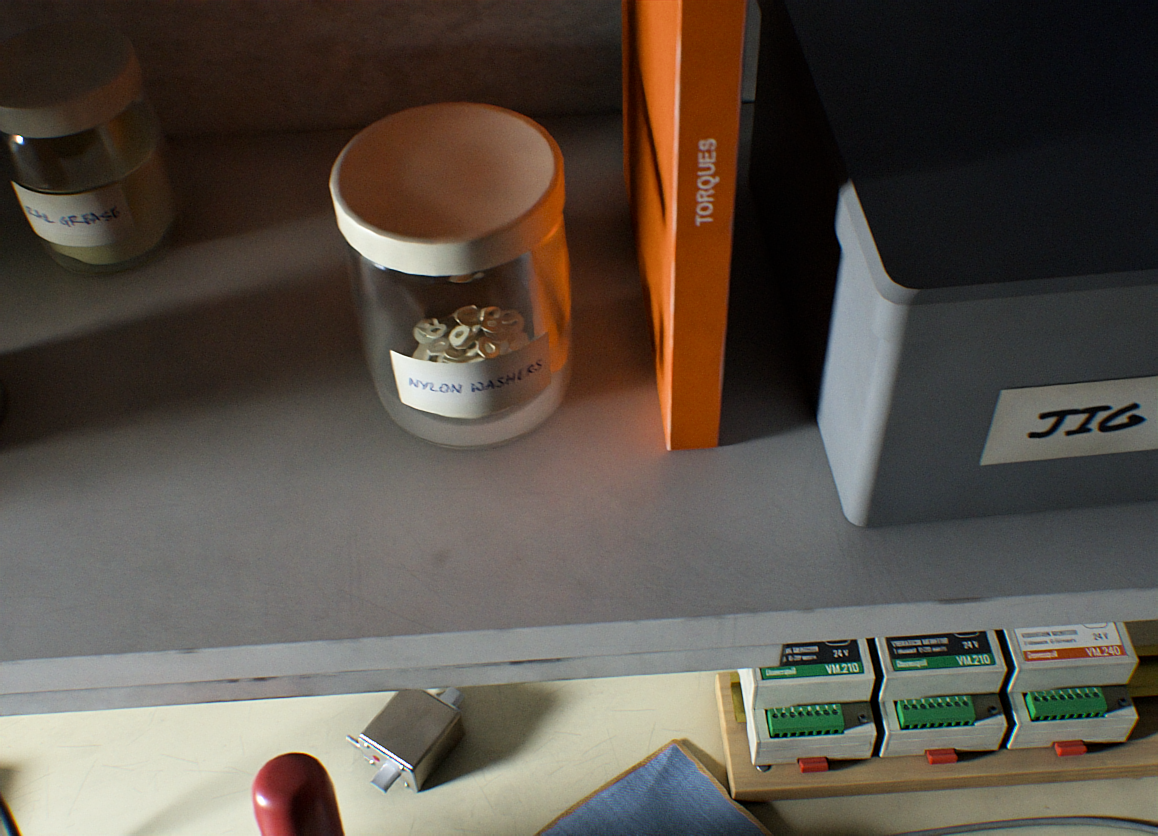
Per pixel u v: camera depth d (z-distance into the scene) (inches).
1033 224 14.97
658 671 17.71
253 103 23.74
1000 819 32.03
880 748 32.32
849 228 15.44
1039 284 14.37
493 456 18.68
